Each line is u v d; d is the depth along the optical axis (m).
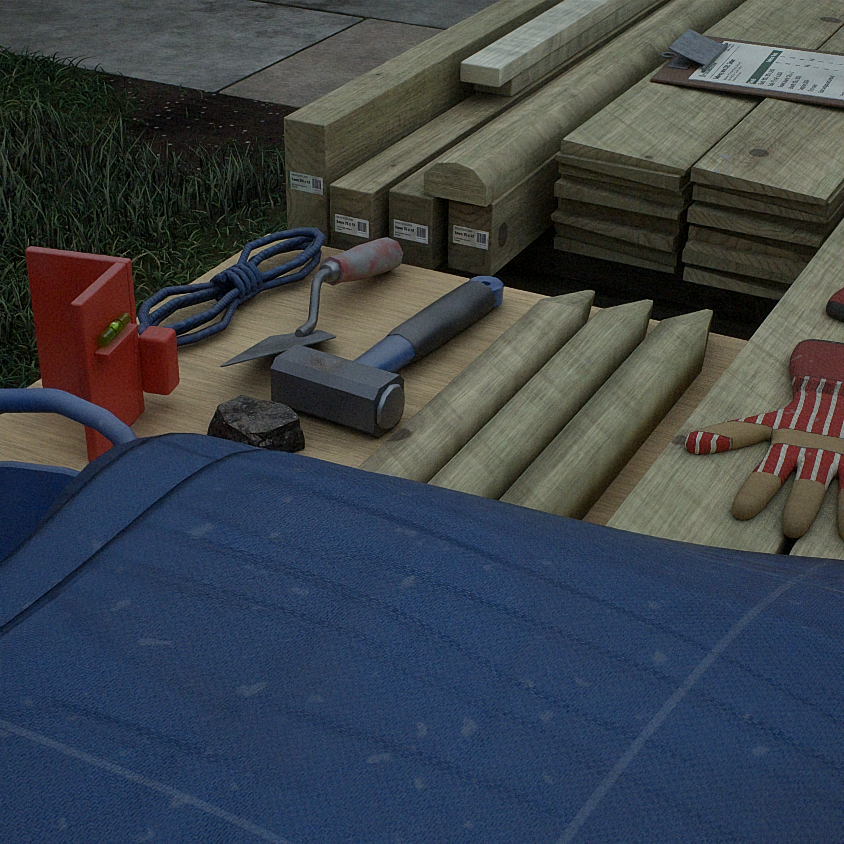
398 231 1.513
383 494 0.753
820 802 0.592
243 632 0.658
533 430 1.144
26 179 2.173
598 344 1.263
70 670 0.639
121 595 0.682
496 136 1.518
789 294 1.243
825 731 0.624
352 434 1.213
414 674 0.635
